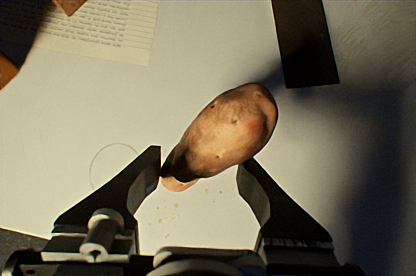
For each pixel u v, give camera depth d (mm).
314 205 285
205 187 279
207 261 85
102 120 286
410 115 319
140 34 312
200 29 321
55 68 294
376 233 284
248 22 329
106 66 300
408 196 296
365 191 293
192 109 297
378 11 349
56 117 282
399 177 300
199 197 277
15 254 102
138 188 150
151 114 292
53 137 278
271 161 292
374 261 278
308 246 115
